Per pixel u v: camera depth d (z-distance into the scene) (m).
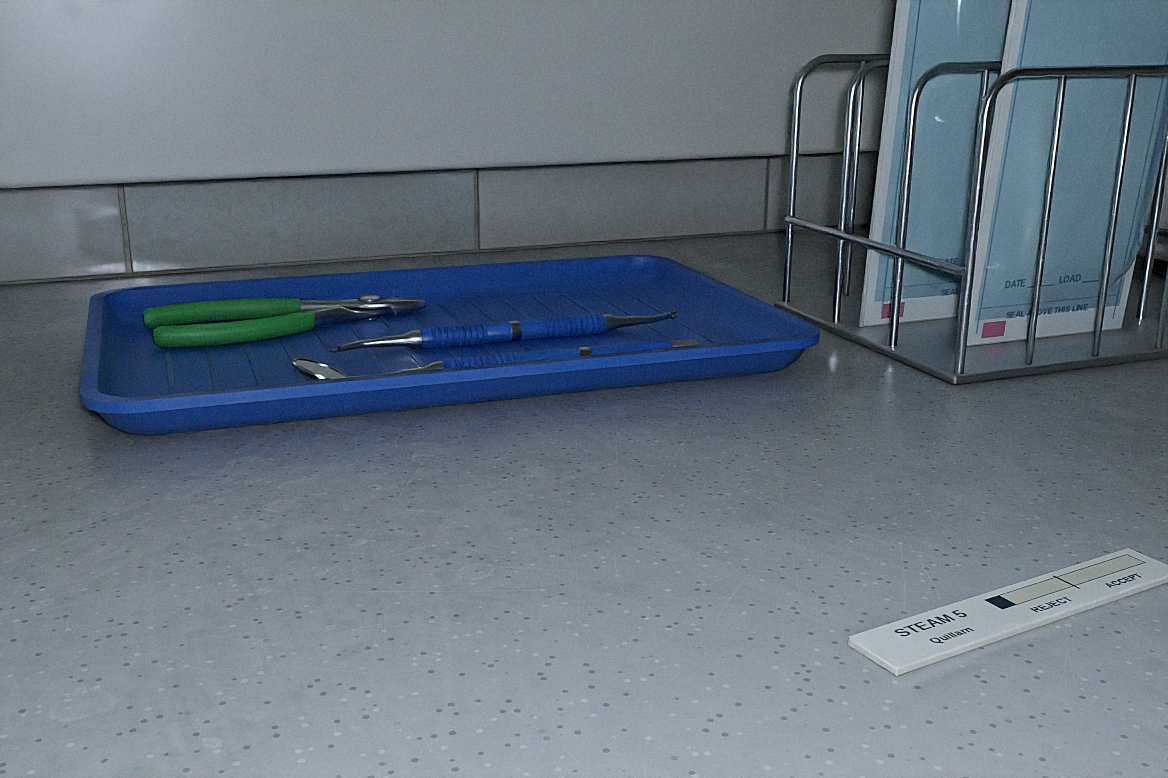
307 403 0.425
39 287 0.638
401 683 0.266
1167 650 0.281
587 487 0.375
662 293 0.612
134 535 0.339
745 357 0.479
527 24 0.633
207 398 0.408
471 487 0.375
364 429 0.426
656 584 0.312
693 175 0.777
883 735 0.248
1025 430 0.429
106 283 0.648
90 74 0.563
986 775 0.235
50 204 0.641
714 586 0.311
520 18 0.631
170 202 0.664
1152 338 0.536
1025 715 0.255
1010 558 0.328
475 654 0.278
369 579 0.314
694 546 0.334
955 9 0.512
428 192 0.716
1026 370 0.491
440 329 0.511
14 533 0.340
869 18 0.708
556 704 0.258
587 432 0.424
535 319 0.527
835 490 0.374
